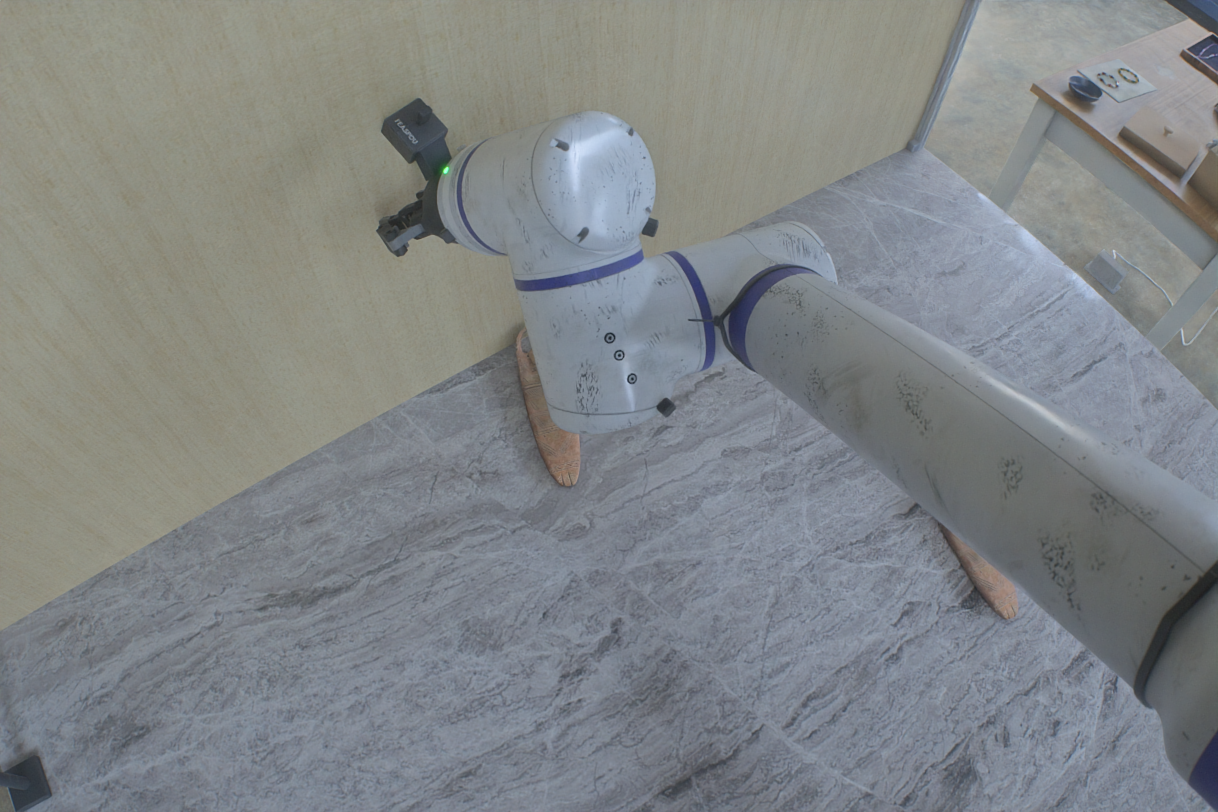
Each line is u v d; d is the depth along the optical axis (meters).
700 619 0.900
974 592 0.915
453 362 1.065
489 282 0.982
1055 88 1.620
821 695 0.847
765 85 1.003
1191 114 1.628
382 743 0.809
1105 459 0.285
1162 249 2.399
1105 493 0.272
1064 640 0.875
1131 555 0.251
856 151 1.299
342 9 0.579
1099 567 0.261
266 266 0.738
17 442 0.674
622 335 0.534
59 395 0.673
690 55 0.874
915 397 0.373
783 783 0.791
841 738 0.819
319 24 0.577
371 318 0.896
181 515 0.934
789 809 0.775
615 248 0.513
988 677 0.853
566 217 0.480
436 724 0.824
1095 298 1.204
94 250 0.593
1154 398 1.088
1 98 0.444
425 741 0.813
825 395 0.438
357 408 1.008
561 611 0.904
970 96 2.845
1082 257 2.347
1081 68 1.691
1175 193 1.427
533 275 0.523
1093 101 1.573
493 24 0.683
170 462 0.851
